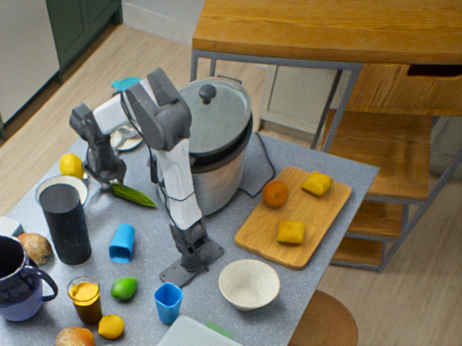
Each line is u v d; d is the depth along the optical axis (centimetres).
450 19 162.7
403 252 243.6
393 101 169.0
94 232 134.5
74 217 113.8
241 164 129.0
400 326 222.3
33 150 290.8
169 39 341.1
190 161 116.2
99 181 133.3
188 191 108.1
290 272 125.3
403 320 223.9
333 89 217.1
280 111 275.2
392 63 160.8
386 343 218.1
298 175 140.3
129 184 143.7
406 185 200.4
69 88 318.9
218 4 174.9
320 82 254.0
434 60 157.7
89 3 313.5
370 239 220.9
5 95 279.0
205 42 167.1
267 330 116.5
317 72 251.3
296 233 124.3
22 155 288.7
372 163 207.6
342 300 230.5
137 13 340.1
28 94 294.3
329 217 131.8
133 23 346.8
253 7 173.1
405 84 164.2
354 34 162.8
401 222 219.8
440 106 167.8
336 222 133.3
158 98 99.6
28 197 141.8
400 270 238.2
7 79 276.1
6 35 265.3
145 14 337.6
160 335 116.6
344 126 219.7
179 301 110.0
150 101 95.5
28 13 273.3
